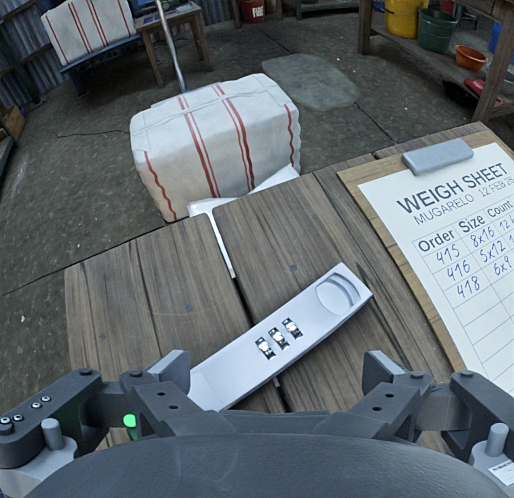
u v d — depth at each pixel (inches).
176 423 2.20
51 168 65.74
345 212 10.22
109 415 3.58
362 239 9.59
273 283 9.16
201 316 8.86
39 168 66.99
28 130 81.55
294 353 7.35
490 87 43.13
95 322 9.07
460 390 3.09
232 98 37.36
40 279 47.93
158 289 9.49
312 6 95.11
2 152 66.93
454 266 8.45
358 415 2.32
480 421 2.44
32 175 65.97
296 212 10.44
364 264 9.12
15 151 75.37
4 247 53.80
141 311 9.14
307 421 2.85
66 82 98.29
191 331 8.64
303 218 10.28
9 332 42.62
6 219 58.65
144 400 2.77
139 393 2.93
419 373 3.63
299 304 8.02
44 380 37.70
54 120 80.58
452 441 2.97
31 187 63.21
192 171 37.06
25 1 66.95
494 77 41.01
